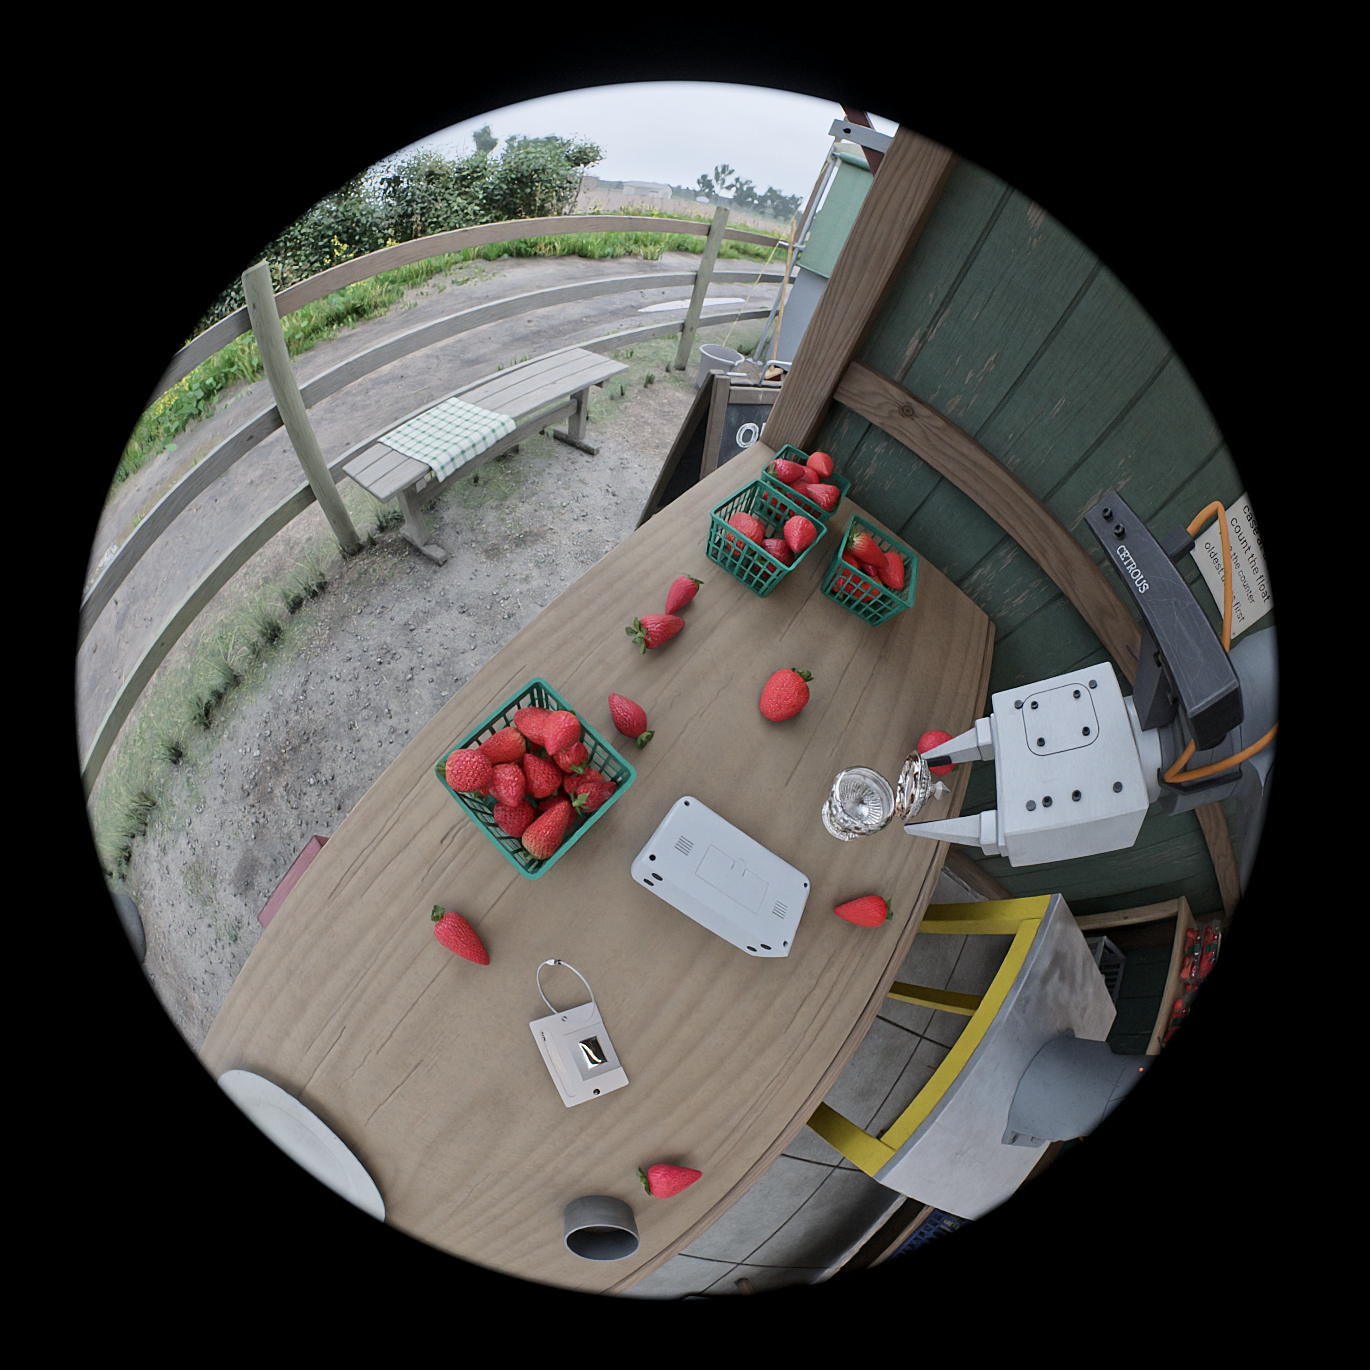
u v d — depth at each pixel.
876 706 0.432
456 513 1.518
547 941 0.279
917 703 0.449
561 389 1.312
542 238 3.494
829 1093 0.913
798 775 0.380
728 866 0.303
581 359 1.453
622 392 2.095
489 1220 0.135
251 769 0.933
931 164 0.138
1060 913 0.349
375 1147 0.146
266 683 1.058
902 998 0.820
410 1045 0.211
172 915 0.582
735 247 6.096
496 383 1.275
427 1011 0.229
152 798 0.707
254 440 0.690
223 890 0.734
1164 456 0.233
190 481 0.541
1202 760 0.090
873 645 0.468
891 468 0.569
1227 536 0.053
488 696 0.348
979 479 0.451
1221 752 0.080
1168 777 0.107
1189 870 0.486
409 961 0.243
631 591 0.423
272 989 0.186
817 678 0.429
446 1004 0.236
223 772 0.884
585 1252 0.119
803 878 0.321
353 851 0.266
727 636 0.425
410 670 1.225
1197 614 0.065
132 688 0.573
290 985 0.196
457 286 2.795
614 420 1.982
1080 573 0.422
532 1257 0.116
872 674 0.449
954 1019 1.073
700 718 0.382
